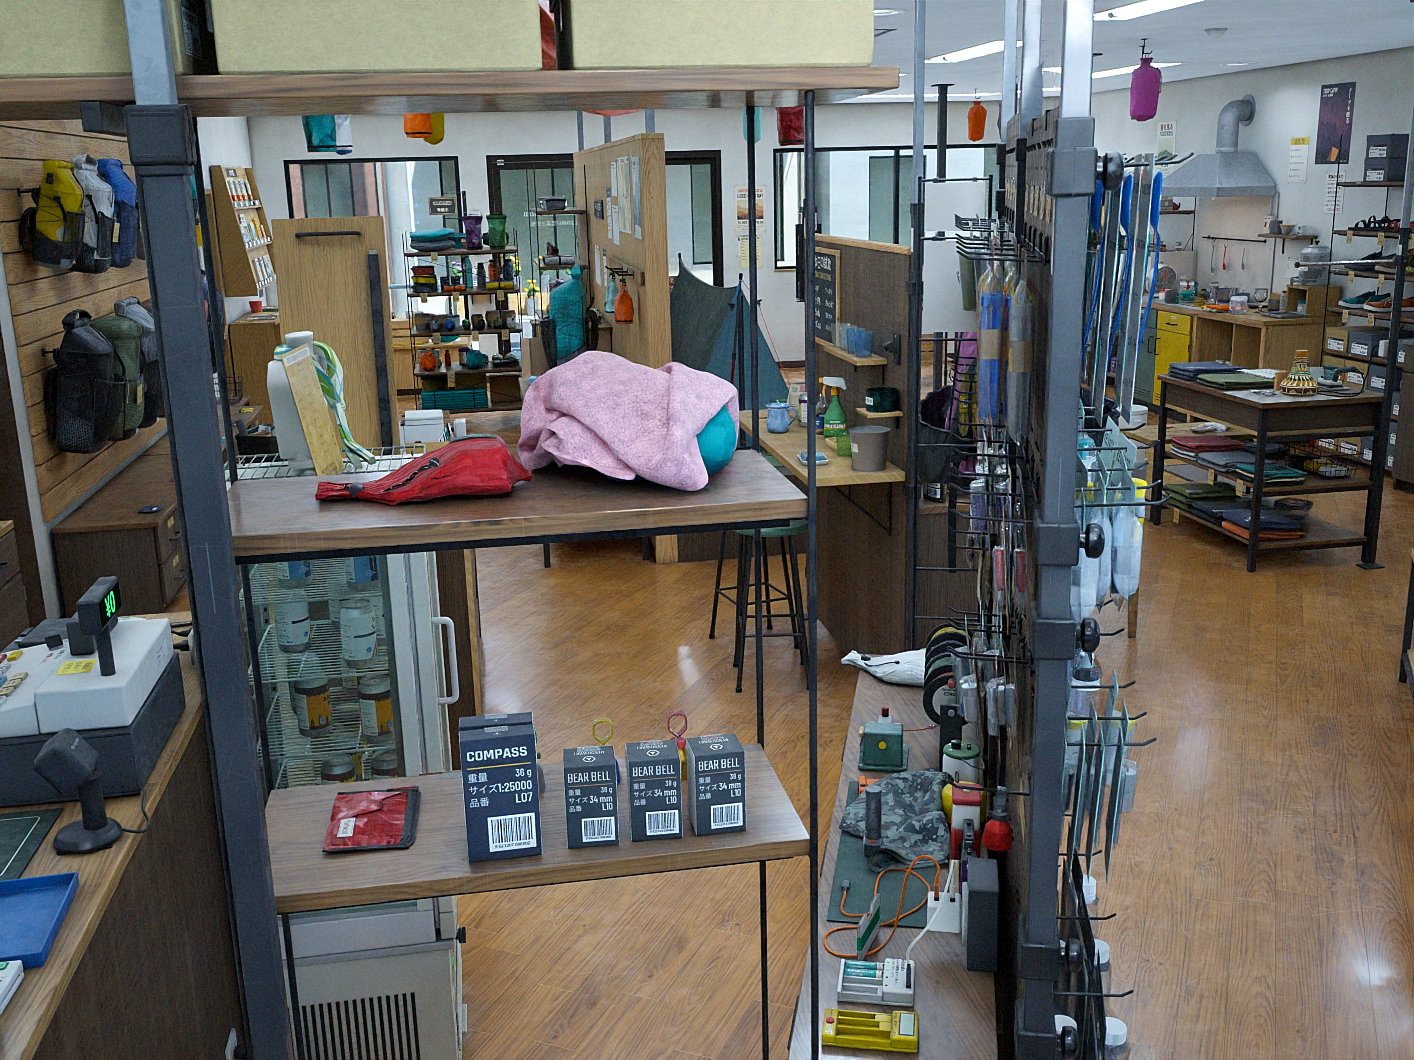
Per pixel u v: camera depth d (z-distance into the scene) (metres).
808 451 1.191
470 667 4.073
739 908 3.469
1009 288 1.623
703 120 12.488
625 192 6.836
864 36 1.102
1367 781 4.084
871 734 2.440
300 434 2.603
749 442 6.979
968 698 1.784
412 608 2.453
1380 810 3.900
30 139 5.761
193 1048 2.195
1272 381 6.387
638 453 1.230
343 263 3.815
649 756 1.284
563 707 4.826
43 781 2.019
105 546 5.747
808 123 1.120
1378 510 6.160
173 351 1.038
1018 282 1.750
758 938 3.330
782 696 4.874
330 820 1.343
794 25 1.091
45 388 5.685
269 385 2.562
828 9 1.092
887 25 6.116
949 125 12.896
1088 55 1.217
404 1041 2.657
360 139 12.012
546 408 1.307
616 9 1.067
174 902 2.136
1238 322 9.010
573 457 1.244
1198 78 10.333
